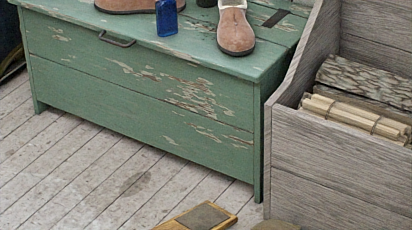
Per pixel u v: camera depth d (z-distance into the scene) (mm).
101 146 2855
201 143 2613
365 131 2227
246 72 2333
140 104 2677
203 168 2749
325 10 2423
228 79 2419
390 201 2247
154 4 2582
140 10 2596
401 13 2408
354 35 2544
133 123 2741
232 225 2538
